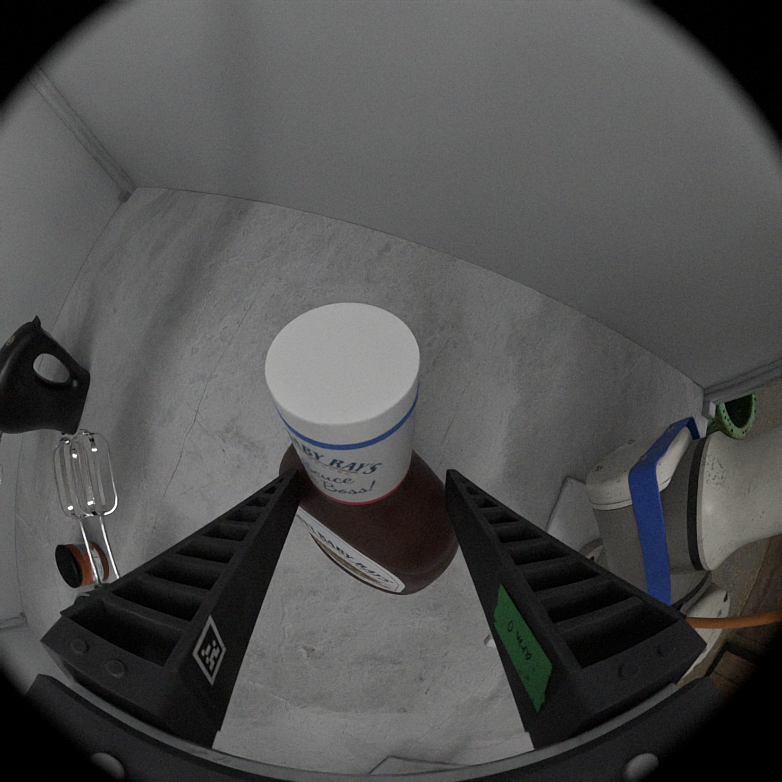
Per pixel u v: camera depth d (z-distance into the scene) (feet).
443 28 0.427
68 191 1.166
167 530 1.228
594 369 1.229
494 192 0.918
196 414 1.312
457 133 0.754
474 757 0.889
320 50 0.577
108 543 0.782
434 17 0.400
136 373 1.374
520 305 1.299
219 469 1.263
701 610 0.394
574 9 0.224
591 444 1.176
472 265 1.345
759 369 0.735
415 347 0.310
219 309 1.393
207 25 0.452
